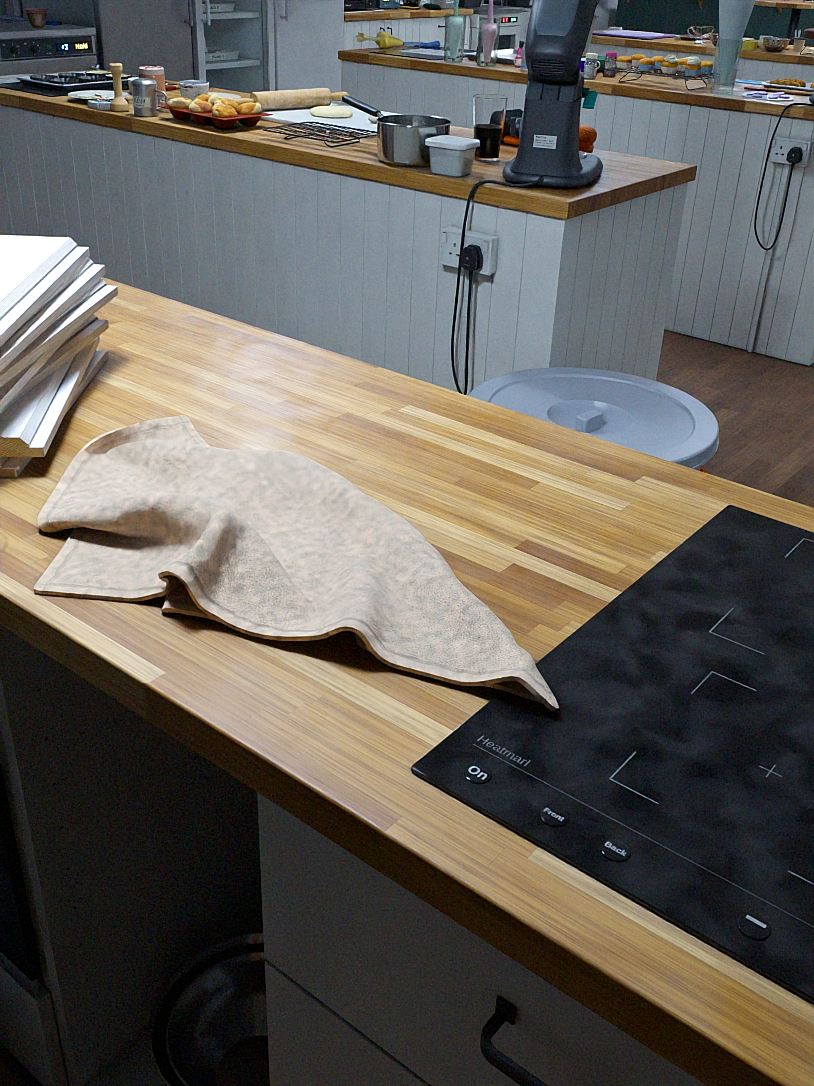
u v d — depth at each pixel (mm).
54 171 3428
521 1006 675
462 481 1112
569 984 614
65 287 1239
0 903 1239
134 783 1263
